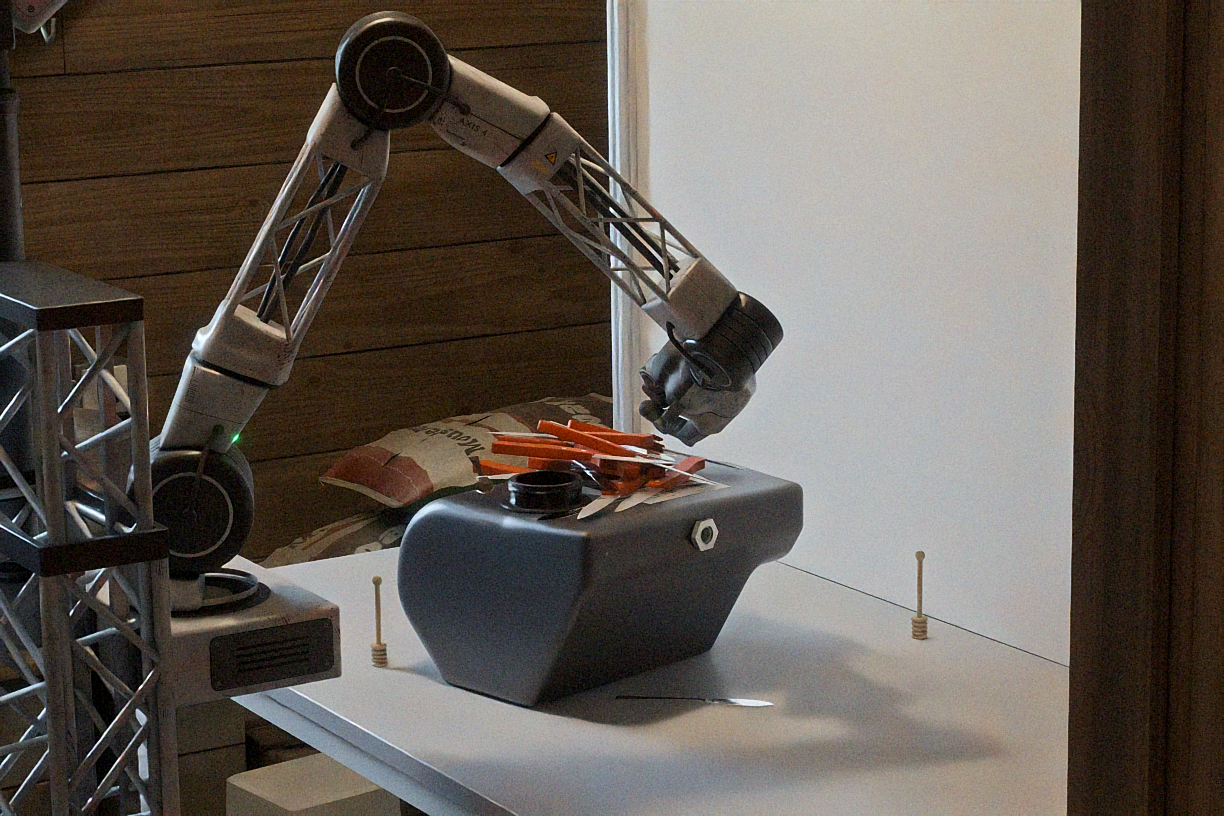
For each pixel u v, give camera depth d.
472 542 3.371
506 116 3.021
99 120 5.182
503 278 5.653
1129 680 1.255
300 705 3.432
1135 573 1.243
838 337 3.799
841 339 3.794
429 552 3.428
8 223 3.133
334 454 5.533
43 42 5.106
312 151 3.003
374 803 4.577
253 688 3.046
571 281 5.732
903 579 3.744
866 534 3.800
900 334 3.686
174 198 5.280
